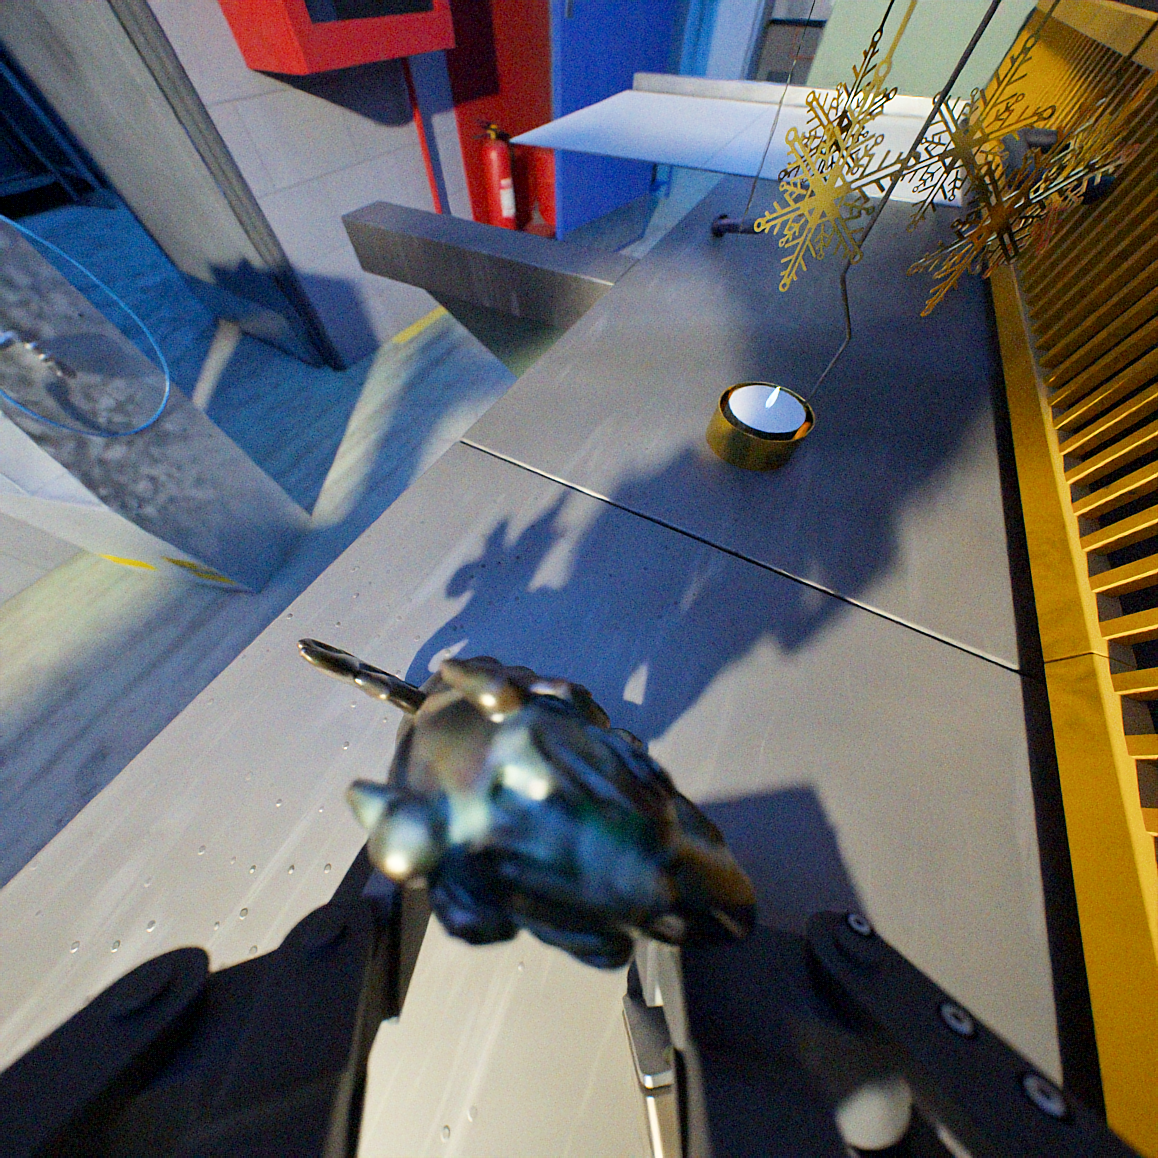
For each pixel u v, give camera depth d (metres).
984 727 0.127
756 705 0.131
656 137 0.539
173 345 1.844
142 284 2.191
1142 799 0.096
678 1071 0.051
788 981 0.051
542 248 0.338
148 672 0.997
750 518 0.175
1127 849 0.092
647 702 0.131
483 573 0.159
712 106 0.651
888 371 0.236
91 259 2.376
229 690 0.134
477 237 0.351
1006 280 0.261
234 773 0.120
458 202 1.889
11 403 0.611
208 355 1.796
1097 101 0.074
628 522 0.173
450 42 1.306
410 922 0.063
